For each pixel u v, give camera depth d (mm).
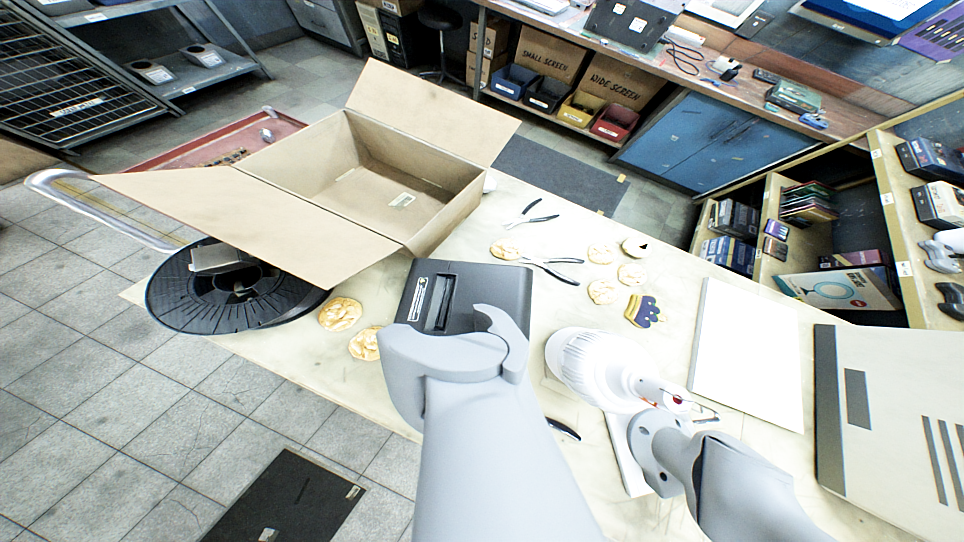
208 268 269
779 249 1086
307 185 385
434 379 122
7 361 890
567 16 1289
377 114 345
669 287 446
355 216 407
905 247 704
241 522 806
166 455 848
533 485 70
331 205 409
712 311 425
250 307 283
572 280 412
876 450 317
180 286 282
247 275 334
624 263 454
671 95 1586
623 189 1790
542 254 435
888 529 329
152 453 845
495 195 478
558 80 1818
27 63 1169
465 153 340
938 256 679
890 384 343
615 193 1759
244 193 250
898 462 300
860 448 328
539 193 498
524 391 115
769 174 1370
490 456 78
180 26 1489
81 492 783
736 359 392
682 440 285
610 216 1655
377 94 340
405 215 423
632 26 1154
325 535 822
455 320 262
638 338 394
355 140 404
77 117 1222
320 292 336
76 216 1140
